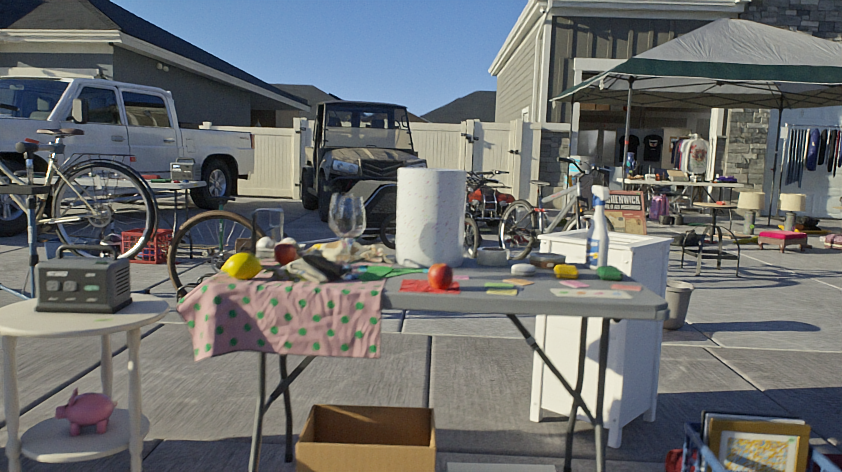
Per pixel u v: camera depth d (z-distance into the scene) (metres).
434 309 1.688
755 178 13.207
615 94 11.436
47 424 2.118
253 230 1.911
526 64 15.934
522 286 1.829
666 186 13.049
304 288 1.696
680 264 6.972
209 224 8.911
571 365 2.627
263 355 1.892
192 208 11.004
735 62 7.797
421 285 1.787
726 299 5.298
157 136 9.373
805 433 1.917
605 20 13.029
